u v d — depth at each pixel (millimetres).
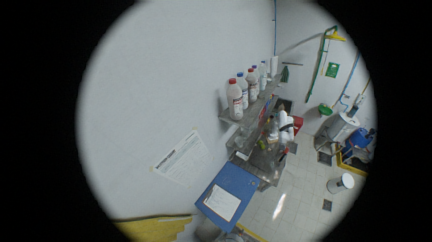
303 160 1600
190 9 242
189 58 341
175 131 404
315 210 916
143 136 290
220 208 677
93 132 149
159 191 398
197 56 366
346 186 729
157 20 187
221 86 567
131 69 198
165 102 328
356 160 1053
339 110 1240
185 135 459
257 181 808
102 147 175
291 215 994
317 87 1336
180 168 484
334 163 1327
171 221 478
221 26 392
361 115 942
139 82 231
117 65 162
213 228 1060
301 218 911
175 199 516
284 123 705
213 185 843
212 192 792
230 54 530
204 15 297
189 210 705
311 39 944
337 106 1236
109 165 197
